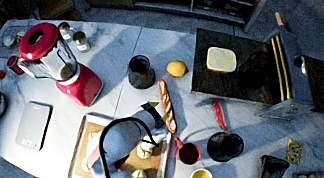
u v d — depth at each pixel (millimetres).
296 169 590
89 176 578
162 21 2121
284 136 662
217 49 699
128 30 904
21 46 368
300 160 607
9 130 634
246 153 634
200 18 2168
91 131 658
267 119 699
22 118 649
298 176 553
